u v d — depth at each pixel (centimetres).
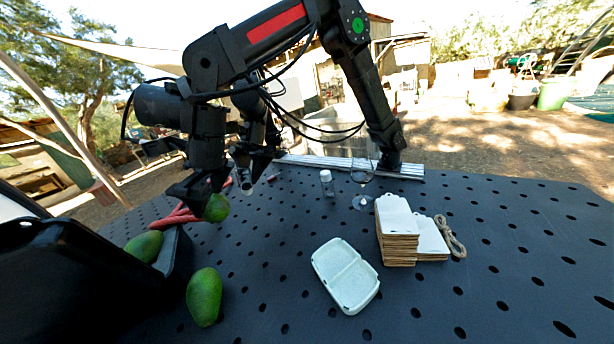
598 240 18.0
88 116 347.3
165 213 53.3
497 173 139.5
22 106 311.2
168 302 24.0
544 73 562.2
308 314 20.6
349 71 30.5
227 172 32.5
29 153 492.4
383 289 21.4
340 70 1088.4
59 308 12.1
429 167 175.7
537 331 13.2
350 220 34.3
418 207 33.0
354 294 21.1
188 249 33.4
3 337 10.8
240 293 24.9
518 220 24.1
